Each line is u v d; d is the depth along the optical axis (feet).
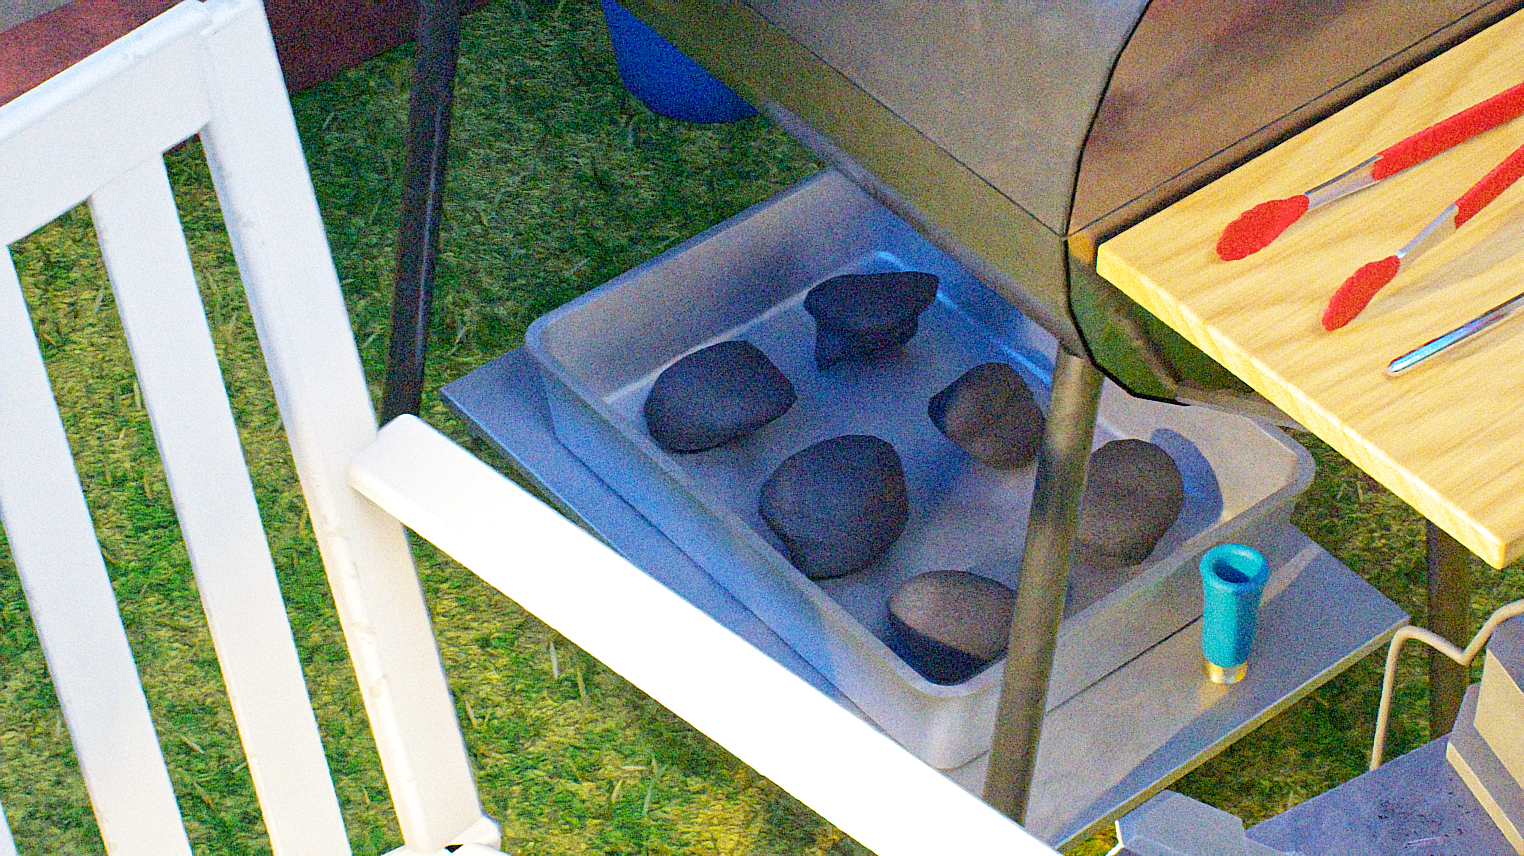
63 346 9.336
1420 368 5.758
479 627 8.625
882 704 7.391
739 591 7.682
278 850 6.031
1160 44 5.809
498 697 8.465
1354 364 5.765
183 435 5.607
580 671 8.504
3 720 8.419
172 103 5.388
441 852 6.234
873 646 7.257
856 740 5.423
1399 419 5.675
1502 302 5.869
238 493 5.723
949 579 7.487
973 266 6.293
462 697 8.466
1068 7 5.816
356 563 5.903
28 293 9.483
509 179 9.807
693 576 7.784
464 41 10.240
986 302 8.285
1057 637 6.719
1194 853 3.343
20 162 5.221
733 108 9.931
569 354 8.028
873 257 8.497
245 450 9.059
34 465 5.417
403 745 6.107
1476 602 8.672
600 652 5.570
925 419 8.115
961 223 6.170
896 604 7.461
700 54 6.692
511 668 8.531
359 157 9.875
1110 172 5.906
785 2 6.285
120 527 8.868
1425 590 8.701
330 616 8.652
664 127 9.963
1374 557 8.780
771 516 7.698
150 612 8.664
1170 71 5.865
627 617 5.593
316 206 5.649
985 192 6.044
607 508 7.932
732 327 8.315
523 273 9.532
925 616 7.442
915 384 8.197
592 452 7.939
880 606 7.705
